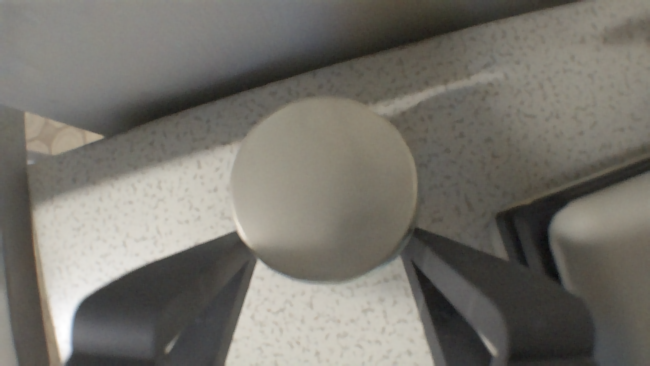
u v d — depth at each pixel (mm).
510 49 175
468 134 174
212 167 189
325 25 169
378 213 93
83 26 123
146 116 217
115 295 76
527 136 171
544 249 104
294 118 97
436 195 174
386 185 93
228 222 186
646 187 86
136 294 77
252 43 169
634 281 81
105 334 70
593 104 167
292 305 178
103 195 196
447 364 98
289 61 197
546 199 123
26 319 200
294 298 179
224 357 109
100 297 74
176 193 190
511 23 175
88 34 129
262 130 98
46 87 154
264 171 97
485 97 174
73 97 170
